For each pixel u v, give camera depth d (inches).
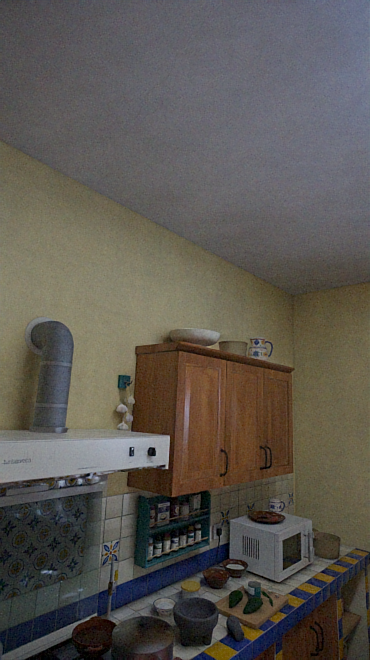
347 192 77.50
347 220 88.52
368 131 60.90
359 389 123.61
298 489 131.05
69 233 74.97
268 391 100.67
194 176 74.23
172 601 74.62
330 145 64.30
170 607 72.73
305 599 81.24
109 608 70.48
